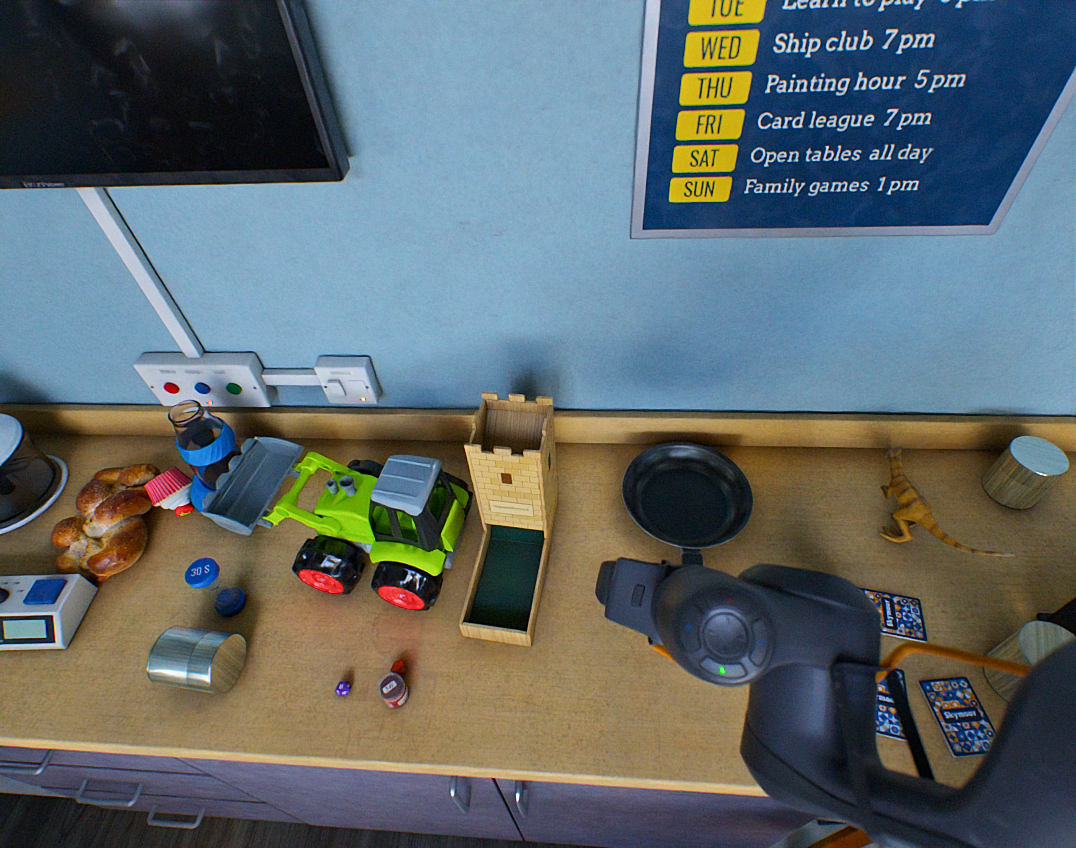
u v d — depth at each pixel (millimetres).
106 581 945
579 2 604
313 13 627
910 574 879
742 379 971
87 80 625
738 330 898
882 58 609
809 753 446
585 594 886
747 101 648
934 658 798
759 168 700
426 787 967
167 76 617
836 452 1036
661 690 790
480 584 898
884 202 720
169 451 1124
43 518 1035
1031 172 698
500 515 882
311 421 1087
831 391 977
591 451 1068
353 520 844
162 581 940
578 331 920
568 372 986
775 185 714
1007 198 707
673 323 896
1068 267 784
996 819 319
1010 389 947
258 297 913
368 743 766
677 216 752
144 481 1021
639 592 593
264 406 1044
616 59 640
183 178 700
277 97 625
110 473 1026
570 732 762
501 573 909
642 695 787
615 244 805
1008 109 636
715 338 912
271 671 835
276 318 942
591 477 1029
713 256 808
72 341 1011
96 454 1129
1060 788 288
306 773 949
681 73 632
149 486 988
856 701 454
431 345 962
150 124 655
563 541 948
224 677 800
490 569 914
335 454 1096
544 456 794
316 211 798
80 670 851
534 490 818
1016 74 611
